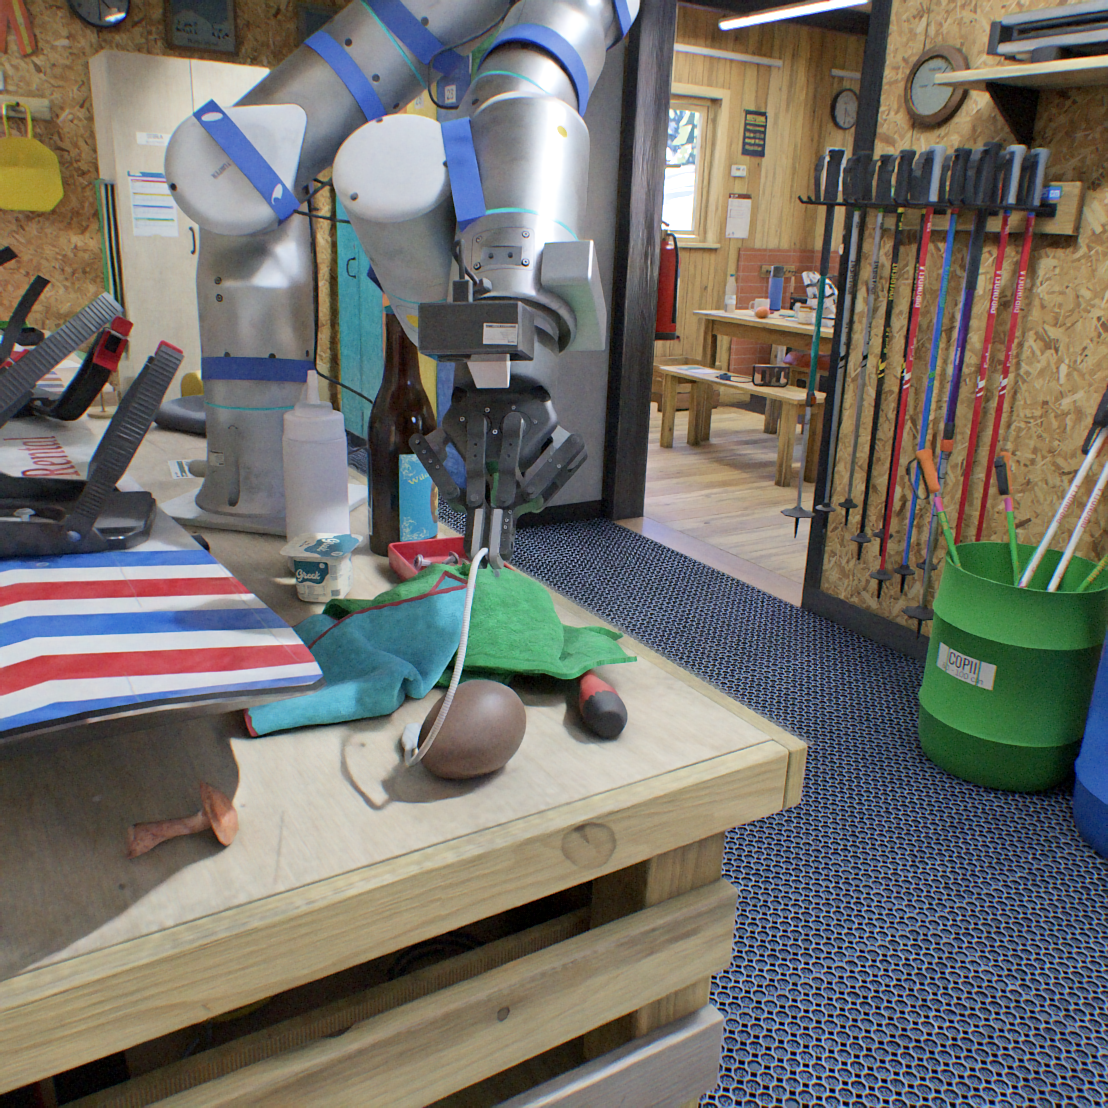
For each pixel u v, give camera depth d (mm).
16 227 4885
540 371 711
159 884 534
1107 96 2362
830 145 7473
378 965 891
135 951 485
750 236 7311
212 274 1083
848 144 7565
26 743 423
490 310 629
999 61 2576
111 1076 763
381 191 757
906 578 3046
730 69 6818
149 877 539
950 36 2682
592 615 922
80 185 4979
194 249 4856
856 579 3214
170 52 5025
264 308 1088
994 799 2317
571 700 758
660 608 3375
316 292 1114
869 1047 1590
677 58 6576
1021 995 1719
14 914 507
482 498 692
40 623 665
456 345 633
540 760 672
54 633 651
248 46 5205
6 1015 453
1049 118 2485
